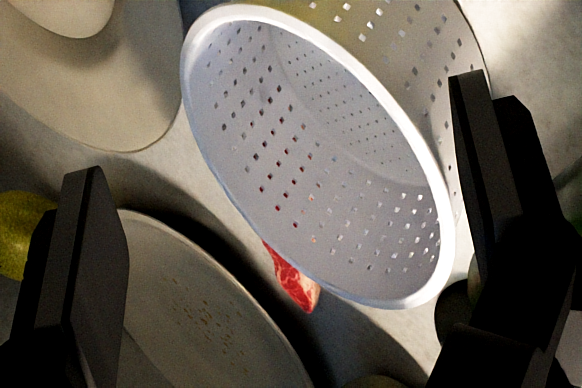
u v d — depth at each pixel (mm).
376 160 437
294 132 442
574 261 140
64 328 160
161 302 689
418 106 331
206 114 409
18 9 556
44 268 176
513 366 124
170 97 479
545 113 364
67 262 169
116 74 508
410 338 523
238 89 421
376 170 441
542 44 344
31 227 666
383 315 526
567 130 362
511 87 366
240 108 424
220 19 350
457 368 126
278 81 437
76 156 645
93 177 183
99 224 183
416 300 384
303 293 546
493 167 159
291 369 614
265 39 426
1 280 788
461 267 456
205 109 408
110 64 508
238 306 615
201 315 660
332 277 420
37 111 585
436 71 341
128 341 788
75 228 174
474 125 167
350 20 333
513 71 361
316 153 444
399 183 435
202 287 631
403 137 415
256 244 565
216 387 715
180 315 683
